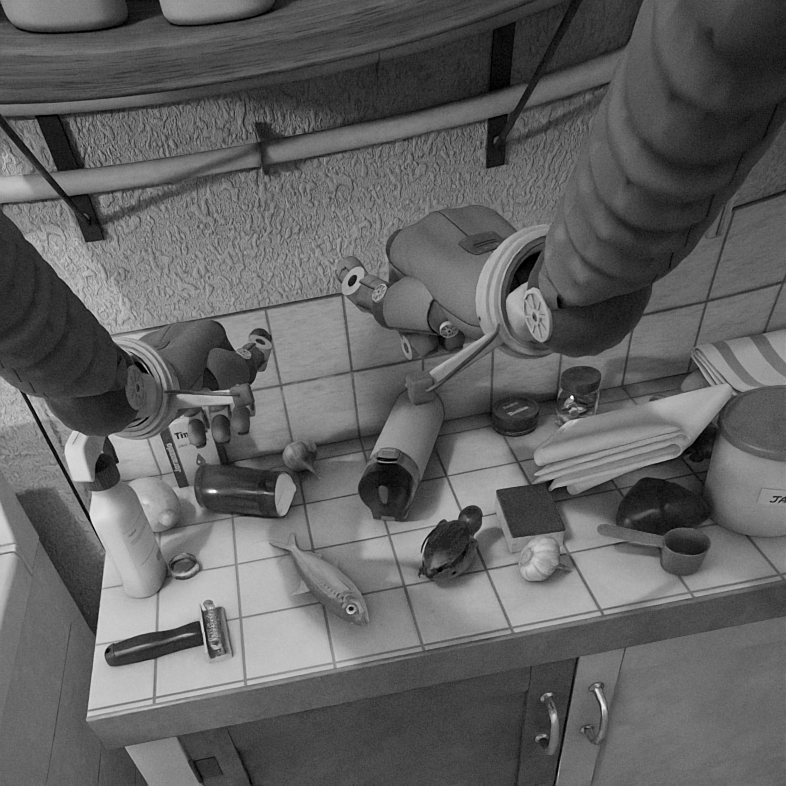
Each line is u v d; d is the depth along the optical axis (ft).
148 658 2.926
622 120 1.157
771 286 3.619
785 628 3.116
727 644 3.135
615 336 1.595
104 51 1.929
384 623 2.926
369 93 2.837
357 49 1.983
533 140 3.031
